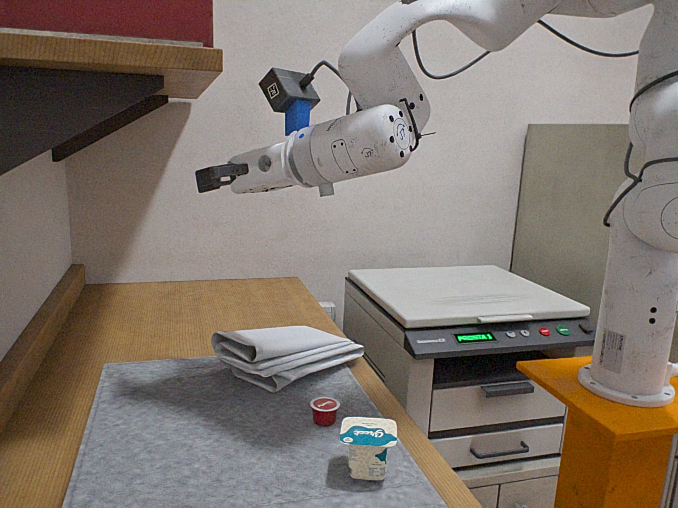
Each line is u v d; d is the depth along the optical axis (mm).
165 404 771
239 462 644
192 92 1036
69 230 1314
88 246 1337
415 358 1036
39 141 669
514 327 1138
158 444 675
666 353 754
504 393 1108
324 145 647
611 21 1579
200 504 570
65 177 1283
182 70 615
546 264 1499
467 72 1497
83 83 668
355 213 1502
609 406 745
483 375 1137
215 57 611
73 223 1316
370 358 1277
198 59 607
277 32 1342
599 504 790
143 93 688
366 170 641
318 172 670
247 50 1333
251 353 810
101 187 1315
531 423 1181
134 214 1349
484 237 1628
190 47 602
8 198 844
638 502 798
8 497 577
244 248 1442
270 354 798
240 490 595
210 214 1398
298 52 1366
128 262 1371
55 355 927
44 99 660
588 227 1343
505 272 1462
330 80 1403
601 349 784
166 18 606
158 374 863
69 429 708
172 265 1402
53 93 661
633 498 793
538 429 1184
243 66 1339
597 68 1601
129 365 890
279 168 682
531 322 1159
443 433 1124
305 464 645
